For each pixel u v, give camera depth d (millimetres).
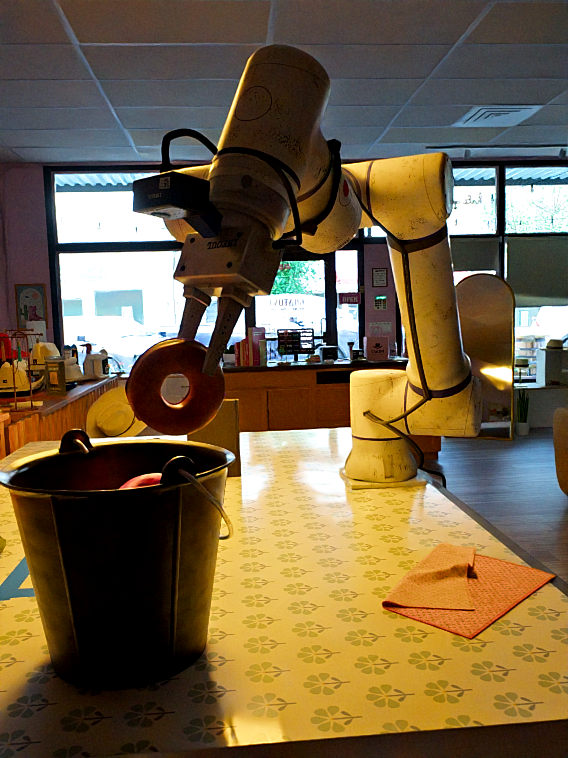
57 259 7167
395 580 1108
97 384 4204
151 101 5164
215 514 849
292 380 5574
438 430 1661
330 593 1064
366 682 804
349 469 1752
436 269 1377
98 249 7169
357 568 1165
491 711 738
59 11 3621
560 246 7559
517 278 7550
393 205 1291
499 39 4177
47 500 752
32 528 779
